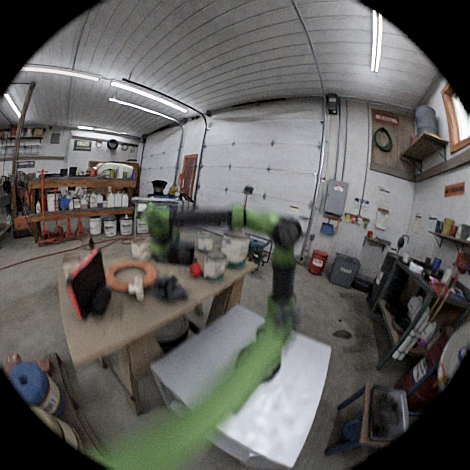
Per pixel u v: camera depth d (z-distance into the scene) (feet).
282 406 1.014
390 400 0.910
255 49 4.781
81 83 5.578
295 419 0.842
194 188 15.482
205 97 10.546
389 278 4.252
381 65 2.679
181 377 1.278
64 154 13.643
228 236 2.852
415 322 1.885
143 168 21.674
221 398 0.237
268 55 5.072
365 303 5.801
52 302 2.927
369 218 7.328
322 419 1.526
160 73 6.986
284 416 0.894
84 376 1.642
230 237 2.831
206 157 13.848
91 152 17.019
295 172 9.562
